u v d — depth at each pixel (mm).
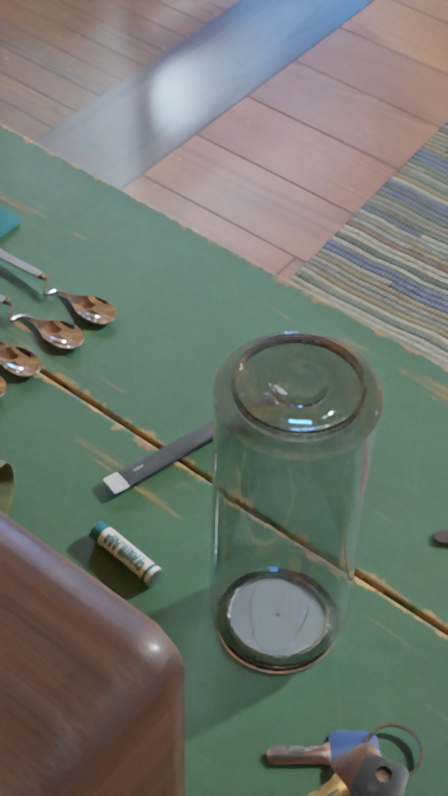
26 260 786
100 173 2032
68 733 61
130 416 705
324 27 2316
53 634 65
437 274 1886
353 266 1890
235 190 2013
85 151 2068
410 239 1934
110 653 64
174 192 2009
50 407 708
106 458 685
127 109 2144
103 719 62
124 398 713
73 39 2278
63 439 693
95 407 712
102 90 2179
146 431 698
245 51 2262
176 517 660
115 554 635
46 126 2111
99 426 699
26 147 859
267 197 2003
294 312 761
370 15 2346
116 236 802
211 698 593
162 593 630
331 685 598
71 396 713
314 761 571
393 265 1893
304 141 2097
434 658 609
